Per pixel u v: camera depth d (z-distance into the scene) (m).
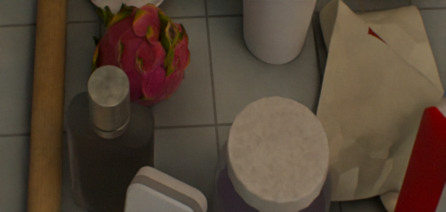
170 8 0.973
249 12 0.914
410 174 0.737
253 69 0.944
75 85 0.922
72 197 0.865
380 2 0.994
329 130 0.906
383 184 0.846
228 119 0.915
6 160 0.879
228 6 0.979
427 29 0.981
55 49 0.906
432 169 0.709
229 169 0.750
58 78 0.894
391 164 0.855
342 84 0.921
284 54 0.937
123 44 0.846
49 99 0.878
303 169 0.745
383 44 0.927
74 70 0.930
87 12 0.964
